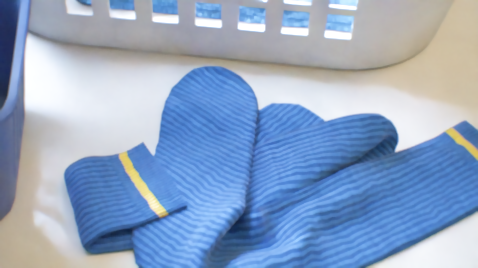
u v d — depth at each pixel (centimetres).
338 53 73.3
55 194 64.2
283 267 59.0
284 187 62.7
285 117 70.1
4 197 60.4
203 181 64.5
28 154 66.8
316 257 60.1
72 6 79.0
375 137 65.9
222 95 71.5
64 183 65.0
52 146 67.5
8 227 61.9
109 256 60.6
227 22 71.7
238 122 69.0
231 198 61.9
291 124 69.7
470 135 69.3
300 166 63.6
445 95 73.6
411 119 71.4
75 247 61.0
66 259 60.3
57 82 72.6
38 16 73.8
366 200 63.5
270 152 65.8
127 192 63.0
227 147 67.0
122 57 75.1
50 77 72.9
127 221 60.9
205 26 72.3
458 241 62.9
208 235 58.9
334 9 69.4
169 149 67.0
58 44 75.9
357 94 73.2
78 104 70.9
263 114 70.3
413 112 72.0
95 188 62.5
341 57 73.7
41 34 75.8
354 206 63.0
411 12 70.0
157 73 73.9
